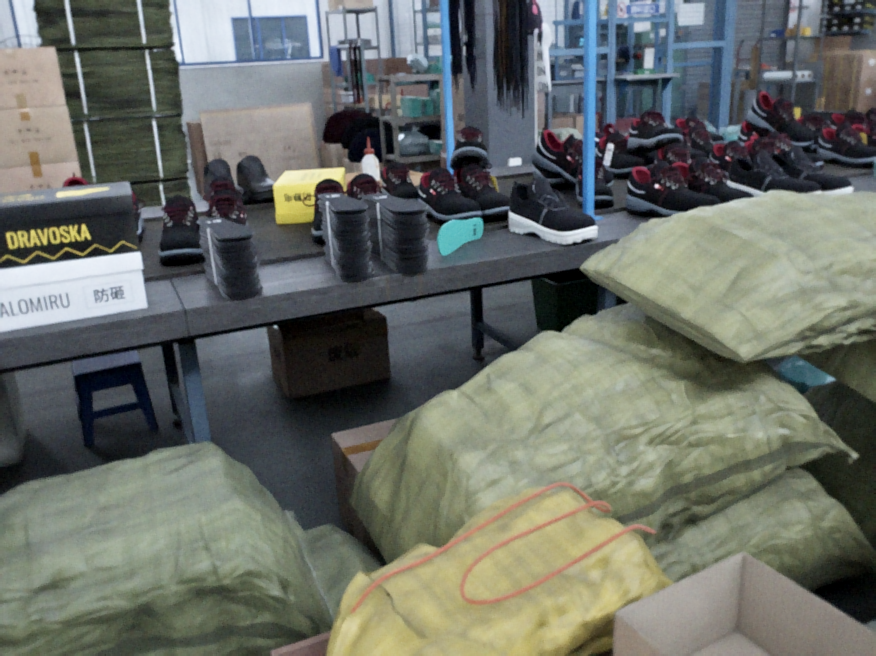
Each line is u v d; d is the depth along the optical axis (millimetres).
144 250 2170
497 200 2264
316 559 1526
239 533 1134
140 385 2762
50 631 1063
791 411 1491
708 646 967
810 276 1419
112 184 1706
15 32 9688
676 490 1450
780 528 1612
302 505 2285
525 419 1443
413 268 1793
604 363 1498
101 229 1561
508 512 1101
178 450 1416
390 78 6089
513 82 2545
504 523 1084
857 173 2721
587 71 2125
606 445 1410
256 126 7795
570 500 1110
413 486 1475
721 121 9834
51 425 2895
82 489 1250
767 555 1592
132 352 2835
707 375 1505
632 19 8960
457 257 1918
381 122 6450
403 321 3831
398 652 898
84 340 1557
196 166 7853
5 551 1120
